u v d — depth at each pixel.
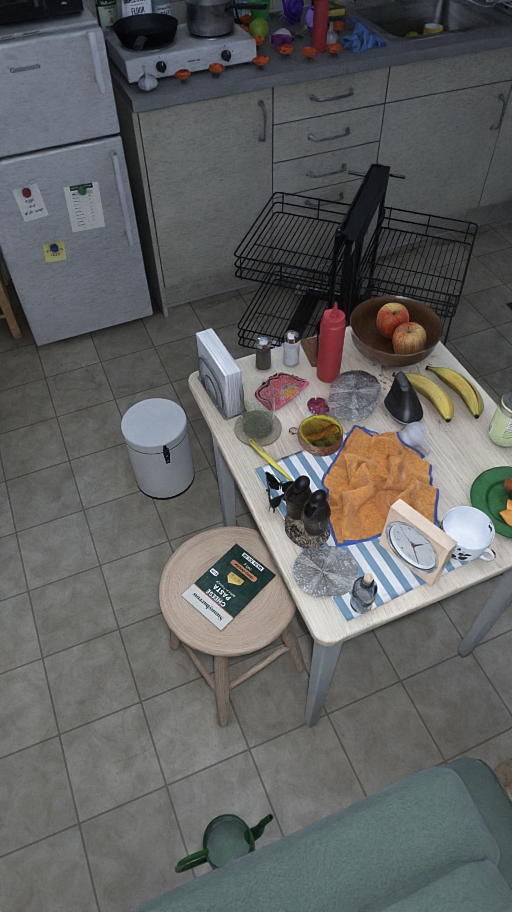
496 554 1.115
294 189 2.454
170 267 2.499
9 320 2.524
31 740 1.624
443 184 2.728
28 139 1.924
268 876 0.786
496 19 2.370
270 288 2.795
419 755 1.588
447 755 1.587
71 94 1.877
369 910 0.755
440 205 2.813
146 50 1.994
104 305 2.494
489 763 1.573
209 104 2.077
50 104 1.874
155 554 1.965
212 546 1.457
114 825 1.499
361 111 2.313
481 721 1.637
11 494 2.116
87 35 1.758
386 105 2.334
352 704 1.671
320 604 1.061
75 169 2.051
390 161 2.530
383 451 1.241
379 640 1.781
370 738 1.616
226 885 0.782
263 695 1.690
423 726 1.632
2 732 1.637
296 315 2.646
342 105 2.265
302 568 1.095
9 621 1.831
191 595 1.377
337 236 1.967
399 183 2.631
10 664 1.751
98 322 2.543
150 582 1.905
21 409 2.360
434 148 2.566
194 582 1.401
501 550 1.120
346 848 0.804
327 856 0.799
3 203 2.039
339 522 1.153
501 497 1.185
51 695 1.696
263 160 2.308
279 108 2.182
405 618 1.821
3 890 1.416
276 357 1.440
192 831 1.490
